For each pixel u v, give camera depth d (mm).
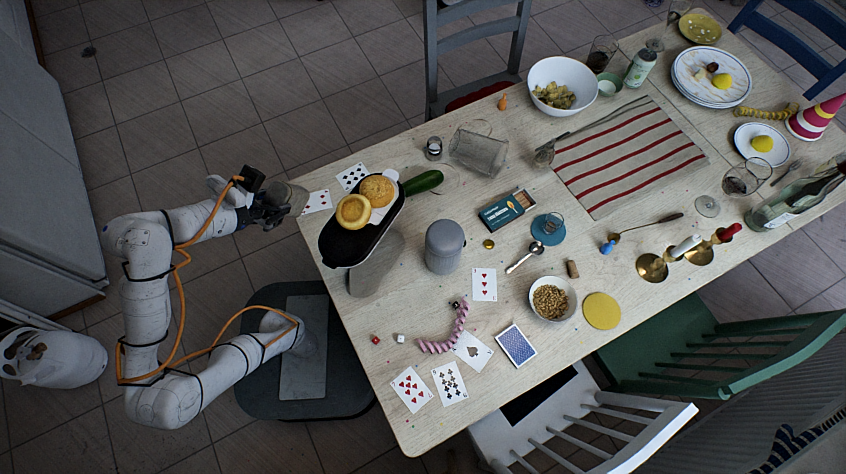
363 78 2343
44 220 1546
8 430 1629
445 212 1186
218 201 771
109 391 1686
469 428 1226
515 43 1639
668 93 1364
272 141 2171
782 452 1000
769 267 1916
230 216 813
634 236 1161
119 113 2235
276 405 1392
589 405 1210
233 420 1647
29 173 1591
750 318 1822
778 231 1170
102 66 2364
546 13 2558
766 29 1561
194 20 2512
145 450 1603
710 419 1465
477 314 1072
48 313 1750
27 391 1684
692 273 1120
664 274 1111
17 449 1601
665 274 1112
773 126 1315
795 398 1262
